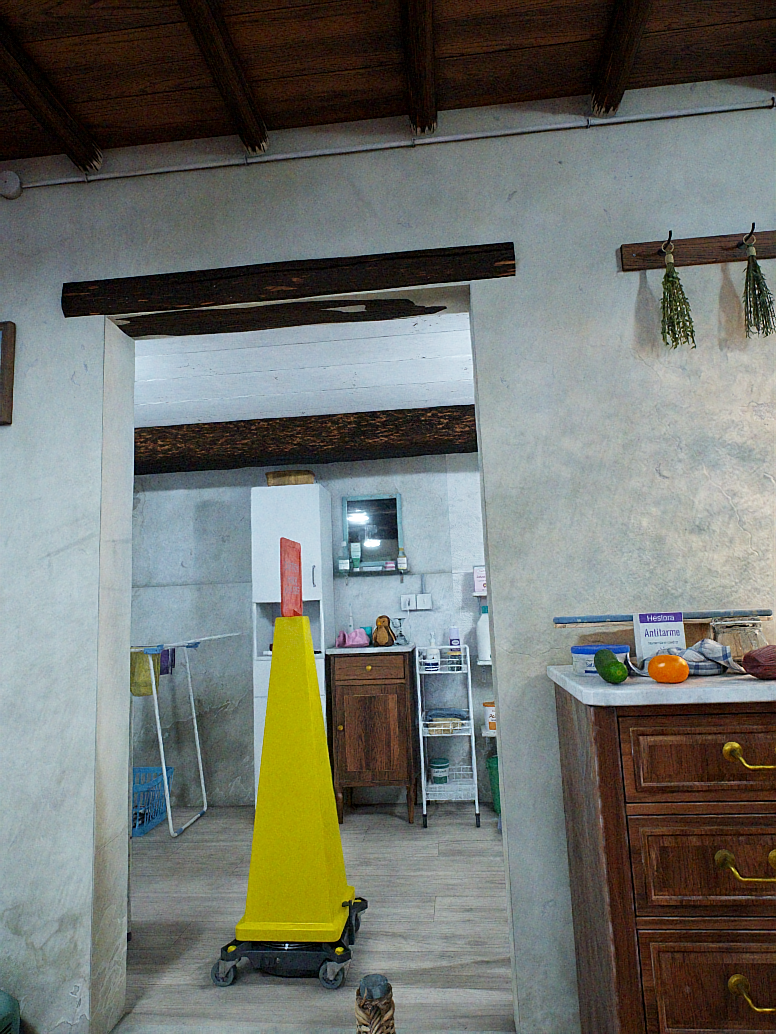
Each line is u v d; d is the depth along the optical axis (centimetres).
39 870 171.9
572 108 187.3
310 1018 175.9
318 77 177.4
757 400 170.1
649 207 180.7
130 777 230.2
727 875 111.0
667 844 112.6
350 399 293.4
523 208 184.4
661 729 115.3
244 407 298.3
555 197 183.9
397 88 182.4
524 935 157.8
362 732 338.5
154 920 236.9
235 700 384.3
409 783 333.3
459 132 189.7
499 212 185.0
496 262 181.0
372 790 369.2
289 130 195.6
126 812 189.0
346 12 158.6
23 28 159.0
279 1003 183.3
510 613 168.8
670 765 114.3
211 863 289.2
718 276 175.9
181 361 242.3
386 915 233.1
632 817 114.2
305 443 313.0
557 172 184.9
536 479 173.2
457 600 379.6
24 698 178.9
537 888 159.0
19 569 184.5
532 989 156.0
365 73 176.8
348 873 271.8
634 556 168.0
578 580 168.5
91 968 167.2
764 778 112.7
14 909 171.2
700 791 113.7
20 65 163.0
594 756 116.1
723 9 162.2
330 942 195.3
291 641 216.8
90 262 196.0
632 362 175.0
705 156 181.2
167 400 284.7
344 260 186.3
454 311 199.6
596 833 120.3
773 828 111.3
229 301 189.0
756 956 109.0
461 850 291.9
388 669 342.0
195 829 336.4
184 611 395.1
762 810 112.2
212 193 195.2
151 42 164.6
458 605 379.2
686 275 176.8
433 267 182.8
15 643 181.4
